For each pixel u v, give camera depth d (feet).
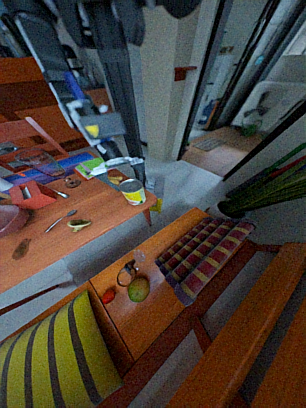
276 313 0.835
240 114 6.918
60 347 1.025
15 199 1.048
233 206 2.496
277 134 2.551
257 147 3.180
